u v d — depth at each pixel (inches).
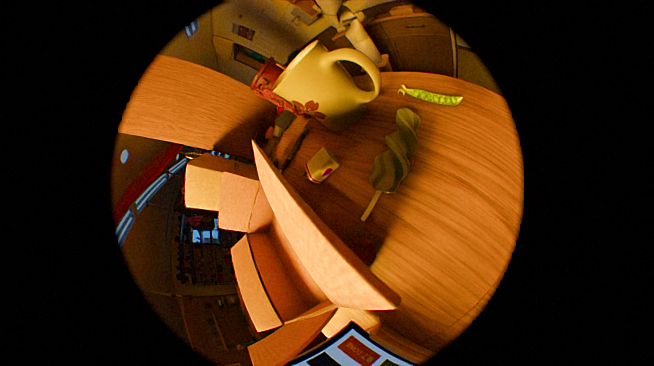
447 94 2.14
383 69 11.93
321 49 2.64
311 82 3.71
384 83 4.90
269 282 6.65
